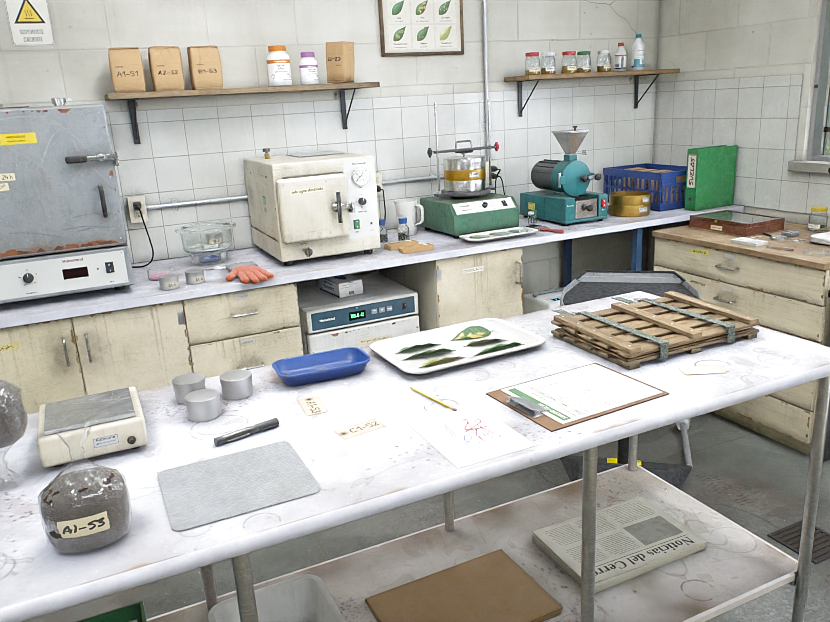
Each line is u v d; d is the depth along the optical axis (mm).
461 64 3665
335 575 1995
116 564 1064
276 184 2815
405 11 3462
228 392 1635
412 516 2759
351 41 3395
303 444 1407
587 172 3579
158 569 1063
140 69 2889
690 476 2932
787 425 3040
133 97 2834
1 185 2404
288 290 2846
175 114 3133
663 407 1481
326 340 3060
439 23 3551
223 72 3183
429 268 3170
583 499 1481
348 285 3186
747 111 3692
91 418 1380
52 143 2440
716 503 2733
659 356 1719
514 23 3740
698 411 1493
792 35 3405
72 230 2529
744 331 1837
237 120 3251
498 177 3908
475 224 3367
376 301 3122
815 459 1788
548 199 3582
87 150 2490
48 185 2464
